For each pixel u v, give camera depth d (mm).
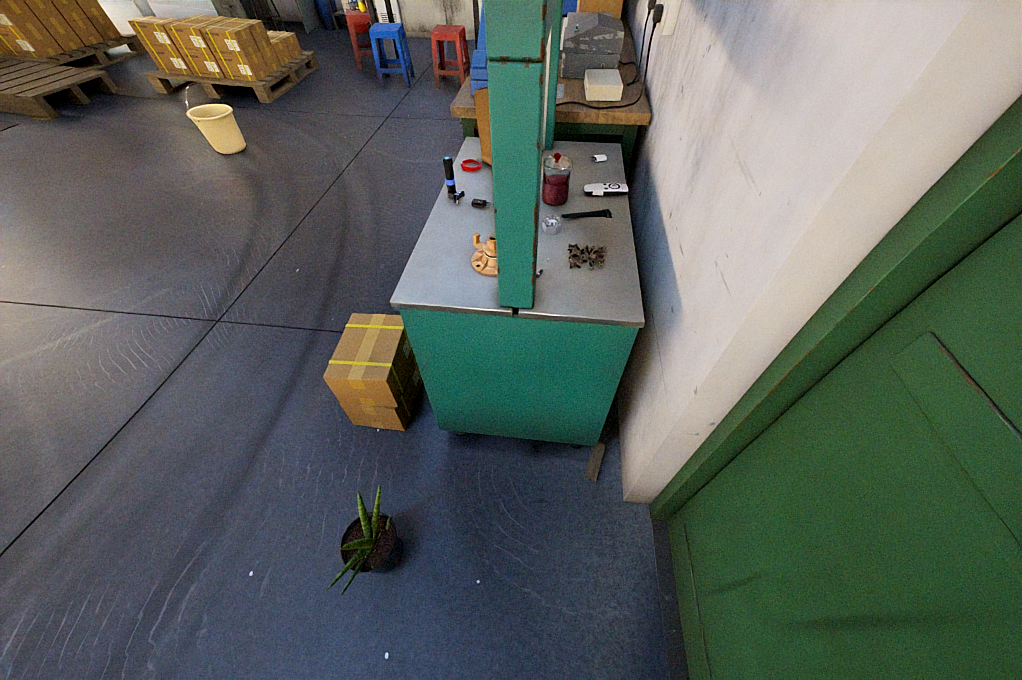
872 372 547
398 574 1205
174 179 2786
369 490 1372
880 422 529
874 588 526
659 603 1156
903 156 425
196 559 1242
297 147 3140
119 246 2282
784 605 690
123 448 1484
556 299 901
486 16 488
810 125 513
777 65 610
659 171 1244
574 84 1582
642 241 1397
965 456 428
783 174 559
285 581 1197
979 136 408
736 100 736
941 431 451
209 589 1190
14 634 1146
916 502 478
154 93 3801
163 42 3570
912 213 460
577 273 960
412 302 897
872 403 543
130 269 2152
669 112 1190
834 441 602
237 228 2411
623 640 1101
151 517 1325
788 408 723
